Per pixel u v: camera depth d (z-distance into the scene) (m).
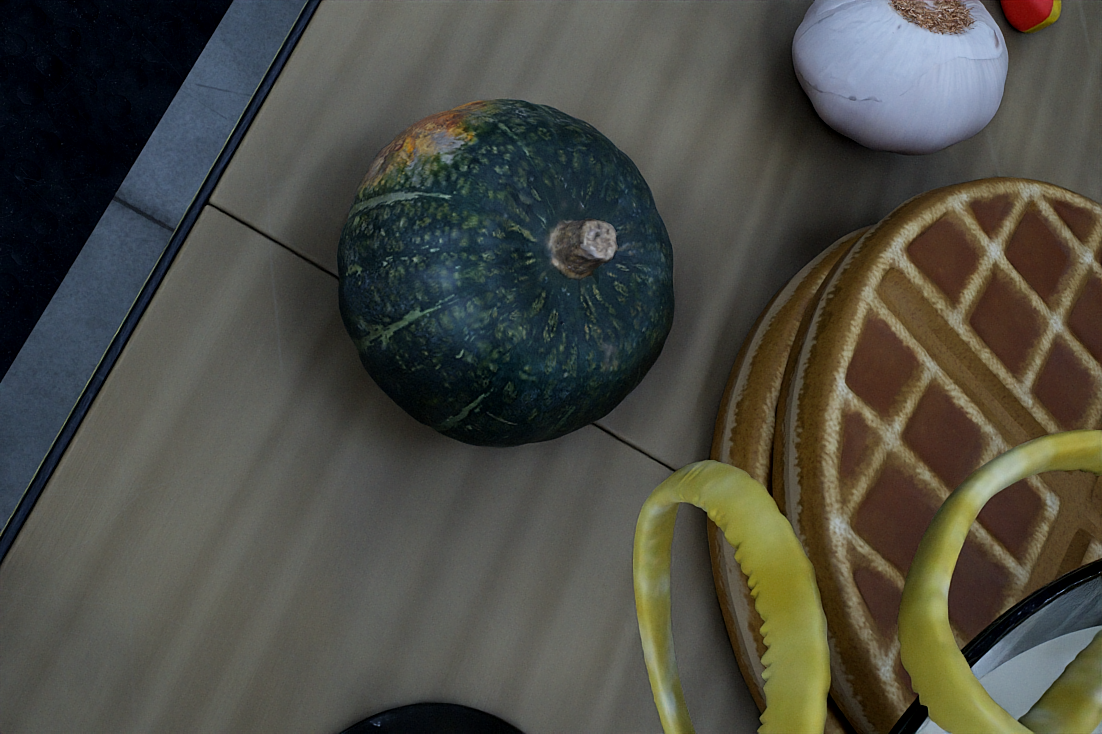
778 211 0.319
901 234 0.284
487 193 0.219
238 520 0.234
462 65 0.281
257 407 0.240
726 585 0.276
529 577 0.261
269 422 0.241
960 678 0.075
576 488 0.272
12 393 1.055
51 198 1.103
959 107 0.300
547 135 0.229
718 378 0.298
